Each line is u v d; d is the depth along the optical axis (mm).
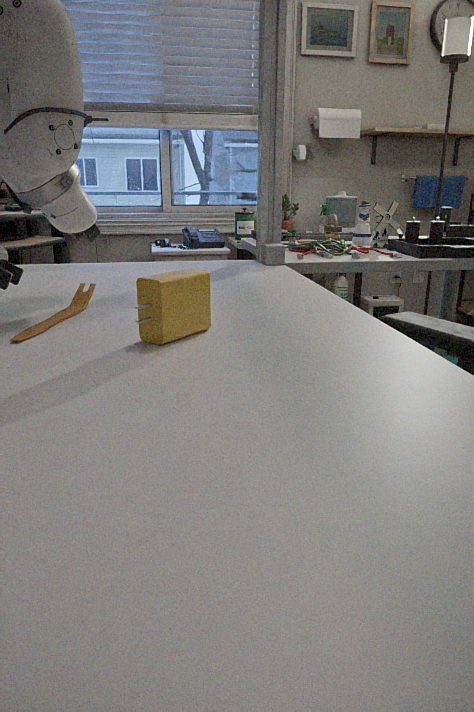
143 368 408
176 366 412
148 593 182
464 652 159
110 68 2510
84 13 2413
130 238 2767
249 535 213
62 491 243
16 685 148
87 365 414
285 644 162
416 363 422
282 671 153
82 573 192
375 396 355
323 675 152
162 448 284
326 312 591
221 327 526
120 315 573
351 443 290
